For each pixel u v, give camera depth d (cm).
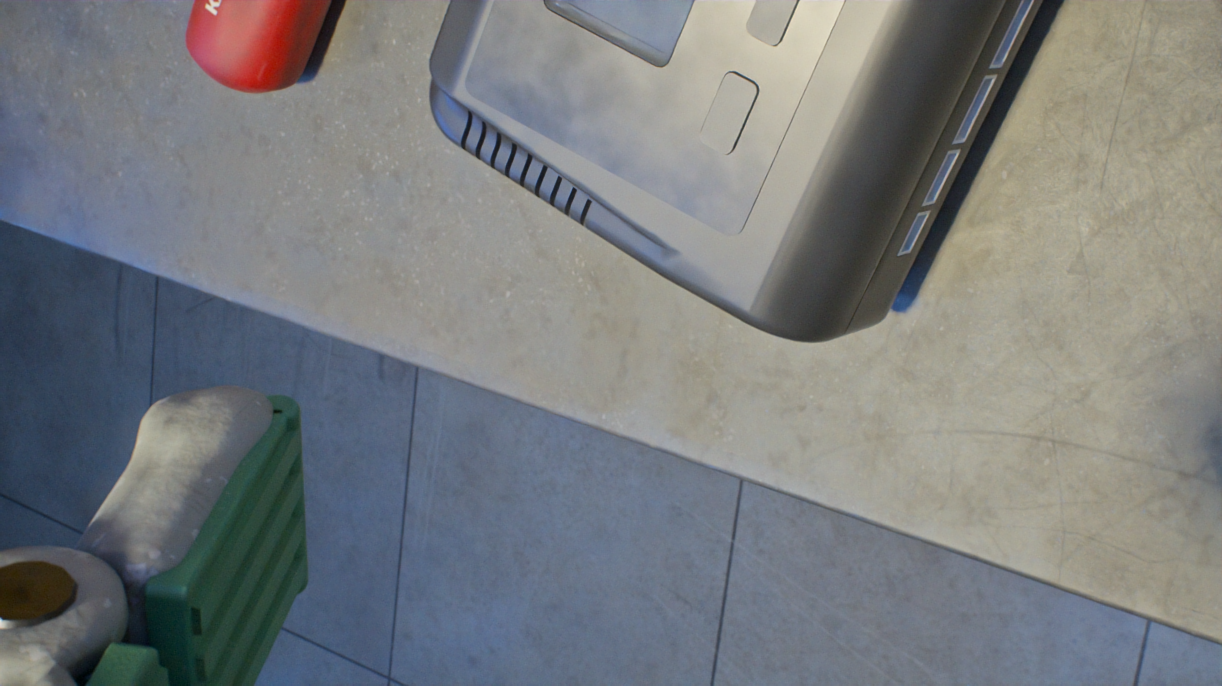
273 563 16.7
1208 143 36.3
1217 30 35.9
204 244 52.8
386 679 172.3
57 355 191.9
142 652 13.9
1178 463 37.7
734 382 43.5
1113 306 38.0
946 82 35.3
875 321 39.3
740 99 35.9
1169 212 37.0
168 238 53.6
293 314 51.2
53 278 190.3
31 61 55.8
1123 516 38.6
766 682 148.3
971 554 40.7
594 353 45.6
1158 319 37.5
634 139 37.1
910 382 40.9
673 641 152.9
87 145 55.0
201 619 14.7
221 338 177.5
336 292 50.2
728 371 43.5
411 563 168.1
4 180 57.5
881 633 141.6
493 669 164.6
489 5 37.5
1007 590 135.0
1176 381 37.5
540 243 46.0
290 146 50.3
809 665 145.8
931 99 35.3
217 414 16.4
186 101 52.3
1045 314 38.8
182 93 52.3
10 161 57.2
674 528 151.0
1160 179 37.0
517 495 159.8
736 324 43.2
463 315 47.8
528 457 158.4
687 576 151.0
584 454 155.0
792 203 36.2
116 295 185.1
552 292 46.1
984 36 35.3
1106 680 131.7
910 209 37.3
